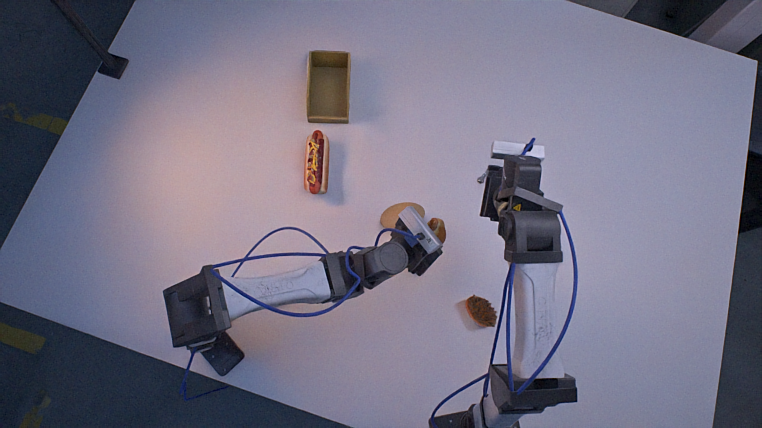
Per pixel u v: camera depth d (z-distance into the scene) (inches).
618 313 46.60
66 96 84.00
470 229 48.19
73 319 44.46
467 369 44.71
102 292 45.19
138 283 45.54
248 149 49.45
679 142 51.61
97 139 49.09
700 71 54.02
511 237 29.01
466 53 53.37
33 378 71.96
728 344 77.38
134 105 50.22
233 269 46.24
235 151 49.34
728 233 49.16
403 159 49.83
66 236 46.41
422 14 54.45
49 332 73.76
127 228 46.85
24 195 79.15
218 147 49.38
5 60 85.35
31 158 80.84
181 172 48.53
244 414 71.90
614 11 70.13
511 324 45.93
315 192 46.63
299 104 50.97
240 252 46.69
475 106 51.73
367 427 43.09
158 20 52.94
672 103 52.80
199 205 47.73
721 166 51.08
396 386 44.08
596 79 53.19
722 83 53.74
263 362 44.17
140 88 50.74
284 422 71.84
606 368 45.21
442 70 52.70
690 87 53.43
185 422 71.28
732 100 53.22
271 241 47.09
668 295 47.25
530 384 27.38
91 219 46.94
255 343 44.57
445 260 47.28
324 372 44.15
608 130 51.63
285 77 51.73
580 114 51.99
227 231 47.17
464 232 48.08
